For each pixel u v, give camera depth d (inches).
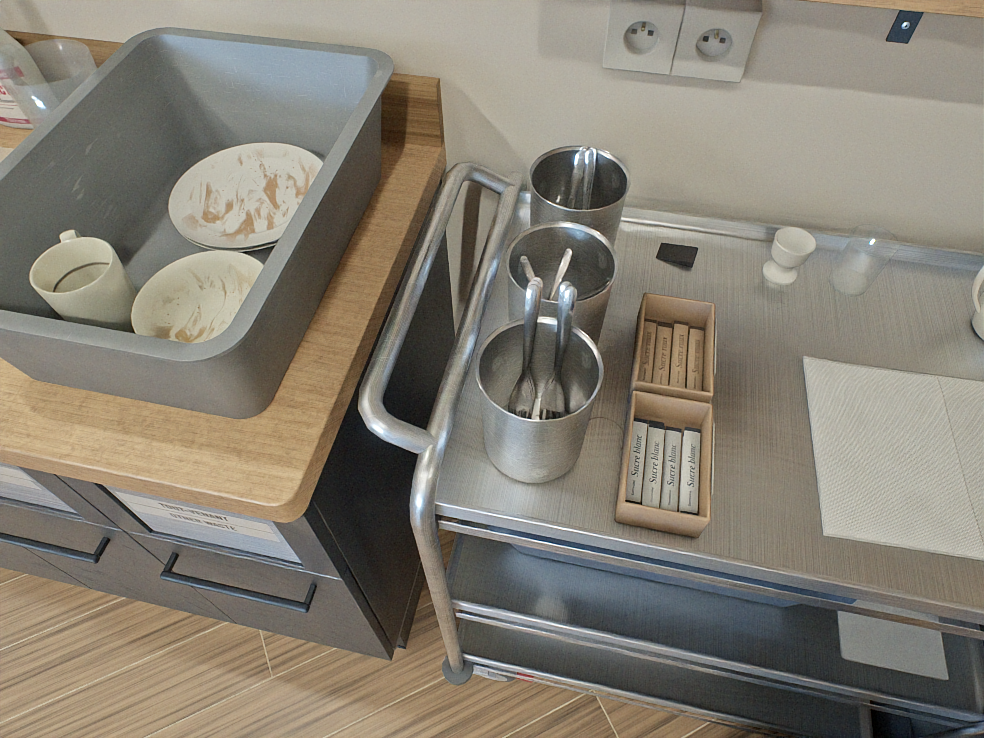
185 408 27.29
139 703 53.02
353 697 53.17
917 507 26.22
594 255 28.98
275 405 27.75
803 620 36.94
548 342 26.34
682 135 34.92
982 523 25.77
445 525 27.03
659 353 30.33
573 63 33.03
